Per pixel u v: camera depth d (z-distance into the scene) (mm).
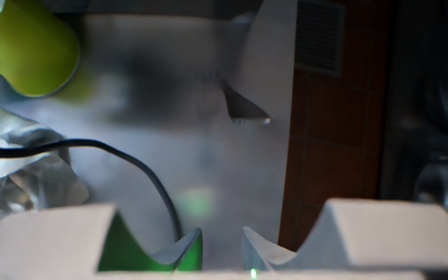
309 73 995
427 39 867
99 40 267
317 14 928
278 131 297
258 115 141
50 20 213
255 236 121
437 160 906
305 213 1137
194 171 307
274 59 276
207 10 248
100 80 279
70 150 298
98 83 280
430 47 874
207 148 301
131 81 281
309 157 1082
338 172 1096
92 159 301
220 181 310
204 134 297
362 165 1088
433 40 867
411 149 975
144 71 278
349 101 1022
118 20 262
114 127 293
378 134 1055
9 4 167
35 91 270
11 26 179
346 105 1026
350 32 947
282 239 1162
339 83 1004
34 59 221
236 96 170
